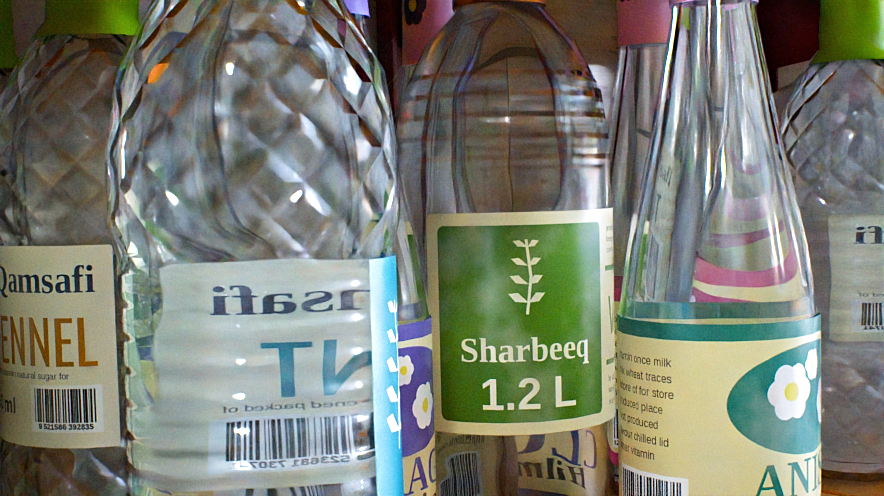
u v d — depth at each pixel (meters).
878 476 0.584
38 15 0.626
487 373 0.478
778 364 0.410
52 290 0.408
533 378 0.478
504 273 0.475
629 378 0.433
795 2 0.996
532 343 0.477
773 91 1.034
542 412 0.479
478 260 0.477
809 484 0.421
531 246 0.475
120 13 0.428
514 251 0.475
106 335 0.410
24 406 0.414
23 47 0.621
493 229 0.474
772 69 1.033
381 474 0.309
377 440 0.308
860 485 0.568
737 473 0.409
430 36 0.626
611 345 0.505
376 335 0.308
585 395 0.489
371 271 0.306
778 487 0.412
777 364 0.410
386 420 0.311
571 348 0.483
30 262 0.410
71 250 0.406
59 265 0.407
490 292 0.476
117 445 0.412
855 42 0.576
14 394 0.418
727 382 0.408
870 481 0.575
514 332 0.476
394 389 0.319
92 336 0.409
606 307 0.500
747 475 0.410
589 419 0.491
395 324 0.320
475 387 0.480
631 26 0.559
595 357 0.492
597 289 0.492
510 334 0.476
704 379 0.410
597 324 0.492
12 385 0.418
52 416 0.410
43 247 0.407
